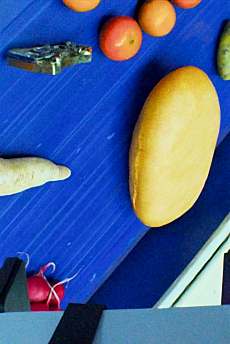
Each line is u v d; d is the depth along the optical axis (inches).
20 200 23.21
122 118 25.58
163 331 4.26
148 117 23.38
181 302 29.88
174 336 4.16
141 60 24.64
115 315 4.60
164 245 31.00
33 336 4.27
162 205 26.27
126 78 24.48
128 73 24.42
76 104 22.99
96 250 29.09
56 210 25.22
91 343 3.99
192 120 23.78
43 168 21.59
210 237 29.65
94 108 23.90
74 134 23.75
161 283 29.47
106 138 25.42
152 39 24.50
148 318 4.51
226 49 27.46
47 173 21.81
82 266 28.85
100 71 23.09
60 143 23.39
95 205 27.18
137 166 24.91
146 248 31.52
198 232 30.37
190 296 30.39
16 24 18.90
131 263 31.37
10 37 18.99
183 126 23.52
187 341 4.07
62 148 23.62
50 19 19.88
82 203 26.37
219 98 30.97
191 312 4.57
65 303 29.35
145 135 23.64
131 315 4.58
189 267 29.09
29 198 23.56
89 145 24.79
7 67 19.53
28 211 23.89
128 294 30.10
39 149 22.65
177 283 28.83
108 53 21.44
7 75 19.70
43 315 4.65
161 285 29.39
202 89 23.77
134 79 24.90
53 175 22.56
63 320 4.44
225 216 30.14
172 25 22.72
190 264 29.18
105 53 21.62
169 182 25.28
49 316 4.62
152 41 24.56
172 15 22.34
